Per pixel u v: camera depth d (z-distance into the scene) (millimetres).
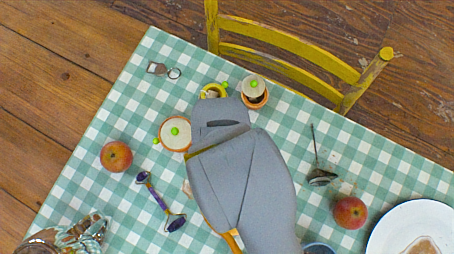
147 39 897
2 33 922
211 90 828
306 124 830
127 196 803
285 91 852
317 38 1700
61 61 893
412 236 755
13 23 927
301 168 806
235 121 528
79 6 931
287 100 846
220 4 1761
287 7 1746
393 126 1583
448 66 1646
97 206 799
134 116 849
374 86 1632
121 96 862
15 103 869
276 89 854
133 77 873
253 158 275
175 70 874
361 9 1733
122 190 807
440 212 752
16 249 571
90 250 641
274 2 1755
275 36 803
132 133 839
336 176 773
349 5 1740
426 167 796
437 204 755
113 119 848
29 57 900
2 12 938
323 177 759
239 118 529
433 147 1553
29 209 803
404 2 1738
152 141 832
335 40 1695
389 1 1741
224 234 316
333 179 794
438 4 1731
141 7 1773
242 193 272
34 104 867
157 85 866
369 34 1698
